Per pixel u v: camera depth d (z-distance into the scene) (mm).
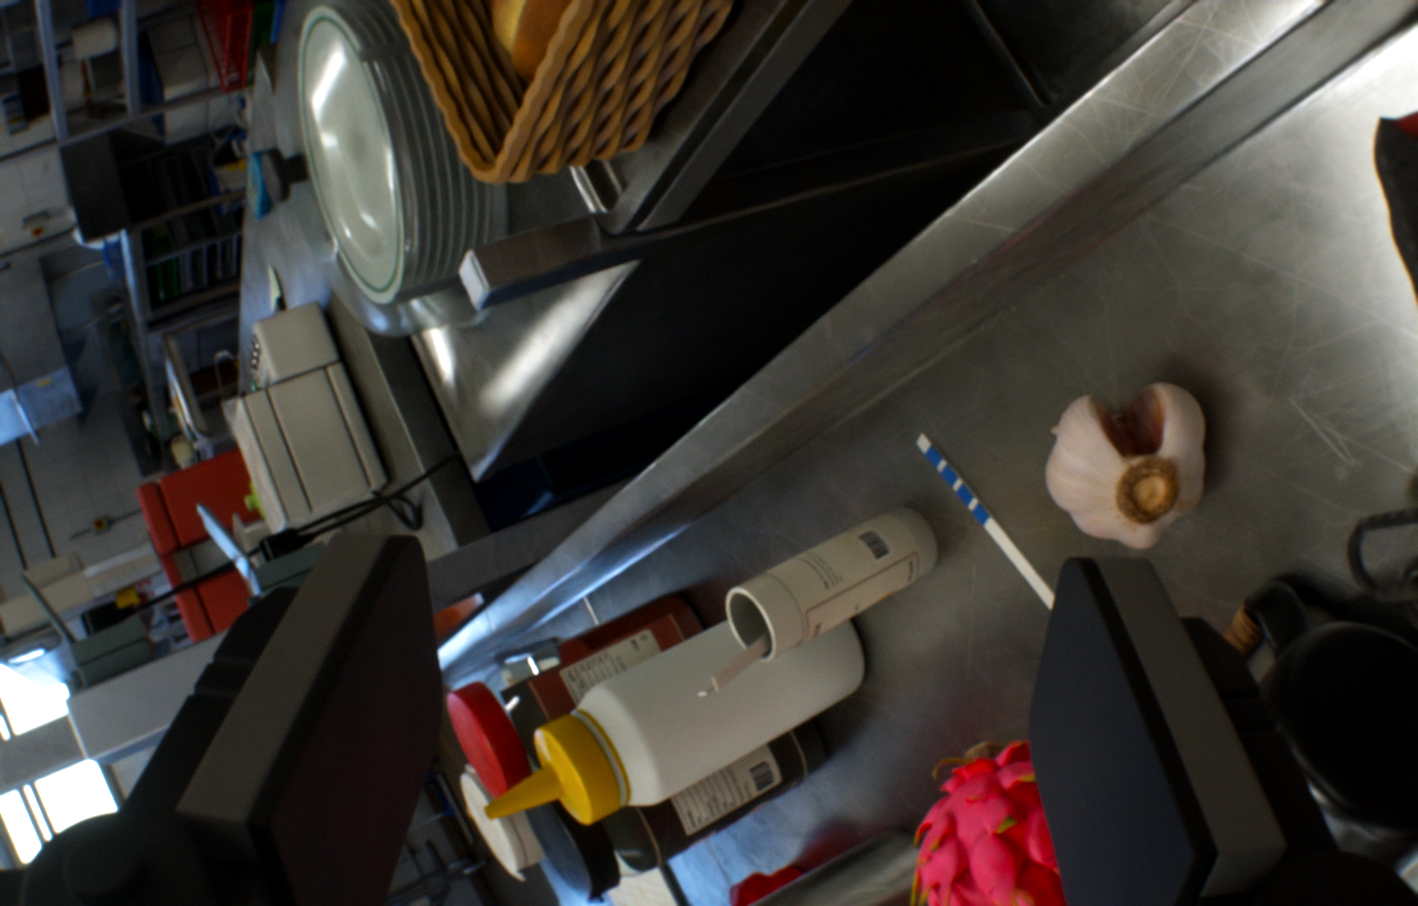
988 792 424
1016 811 412
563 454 1298
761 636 457
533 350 807
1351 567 282
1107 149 255
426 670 96
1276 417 324
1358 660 287
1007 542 456
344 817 73
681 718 524
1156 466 333
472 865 6608
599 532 608
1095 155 259
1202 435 336
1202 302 335
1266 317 315
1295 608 323
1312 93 271
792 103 714
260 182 1256
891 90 755
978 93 793
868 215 789
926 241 323
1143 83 238
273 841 60
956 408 457
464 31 508
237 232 4781
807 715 569
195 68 3994
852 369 386
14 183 4413
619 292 677
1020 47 707
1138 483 337
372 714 80
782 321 1008
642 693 528
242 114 4195
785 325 1031
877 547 483
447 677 1280
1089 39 657
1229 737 67
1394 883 52
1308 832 63
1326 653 288
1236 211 311
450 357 971
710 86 430
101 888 50
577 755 507
